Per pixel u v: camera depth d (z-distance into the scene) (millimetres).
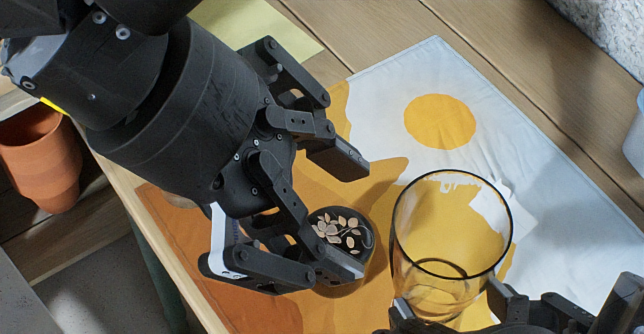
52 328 617
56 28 261
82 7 281
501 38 857
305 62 831
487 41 853
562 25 873
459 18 875
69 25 279
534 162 753
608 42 843
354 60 833
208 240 701
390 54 839
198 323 1500
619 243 697
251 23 865
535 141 768
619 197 729
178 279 680
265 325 653
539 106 799
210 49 322
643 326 242
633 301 259
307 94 418
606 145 767
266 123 370
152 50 305
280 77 411
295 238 381
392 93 804
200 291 671
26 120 1398
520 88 813
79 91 295
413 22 870
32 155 1294
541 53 844
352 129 776
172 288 1286
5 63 293
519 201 725
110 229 1483
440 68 826
